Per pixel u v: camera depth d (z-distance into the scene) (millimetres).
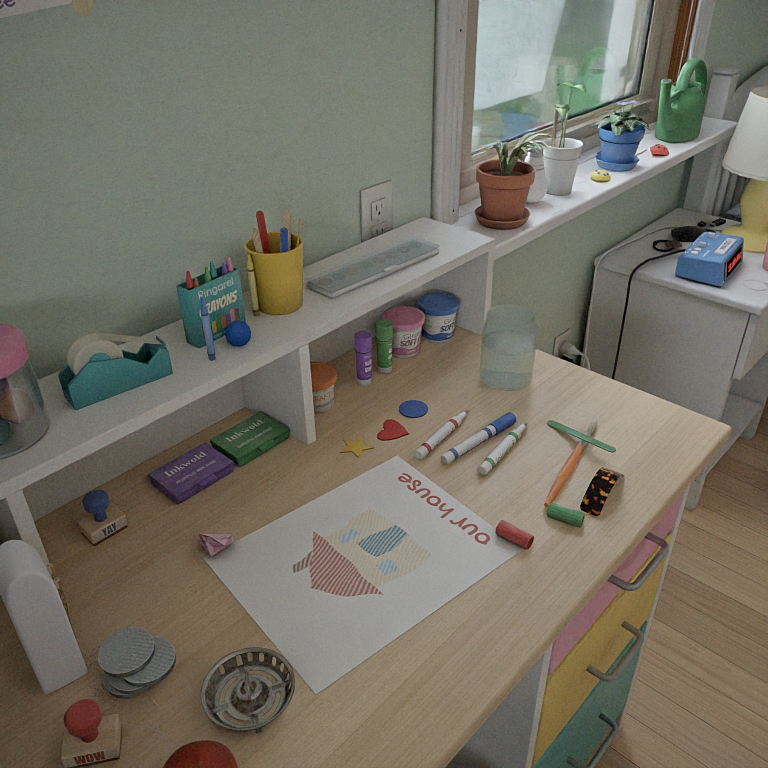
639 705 1445
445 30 1100
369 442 983
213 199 927
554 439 983
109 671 662
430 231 1161
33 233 776
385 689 676
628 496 888
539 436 989
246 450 946
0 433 696
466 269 1179
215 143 900
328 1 946
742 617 1616
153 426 945
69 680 684
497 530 829
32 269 790
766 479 1994
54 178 771
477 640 719
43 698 673
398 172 1166
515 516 862
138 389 796
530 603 756
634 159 1566
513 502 882
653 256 1766
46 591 625
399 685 680
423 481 915
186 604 761
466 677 686
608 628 1027
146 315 917
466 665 696
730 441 1944
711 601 1654
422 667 695
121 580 789
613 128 1487
